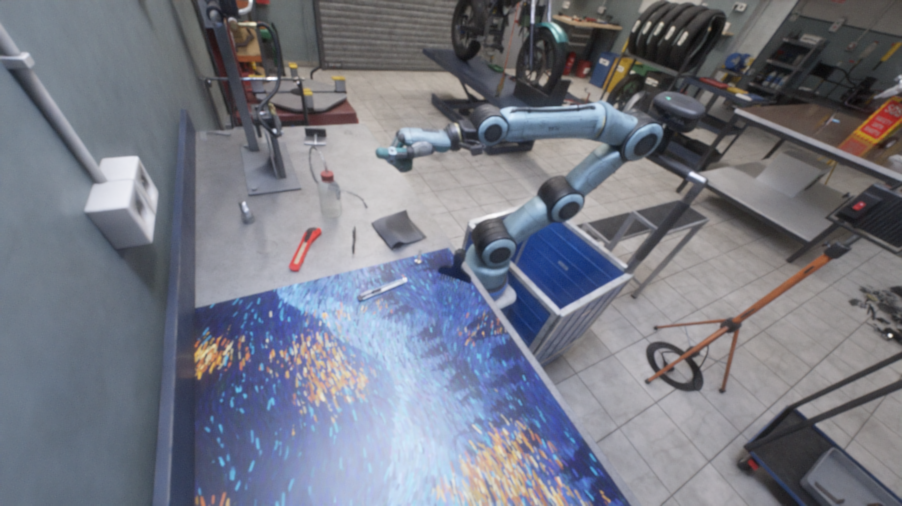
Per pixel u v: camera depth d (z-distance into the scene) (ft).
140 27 3.115
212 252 2.557
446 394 2.020
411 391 2.000
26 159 1.189
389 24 14.864
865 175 15.619
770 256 9.224
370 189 3.492
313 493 1.577
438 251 2.939
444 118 12.886
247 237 2.727
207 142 3.673
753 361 6.402
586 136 2.646
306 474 1.626
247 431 1.721
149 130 2.597
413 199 3.478
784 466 4.577
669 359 6.133
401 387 2.009
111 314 1.453
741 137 17.040
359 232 2.978
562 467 1.823
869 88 15.645
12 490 0.836
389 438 1.797
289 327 2.185
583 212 9.414
